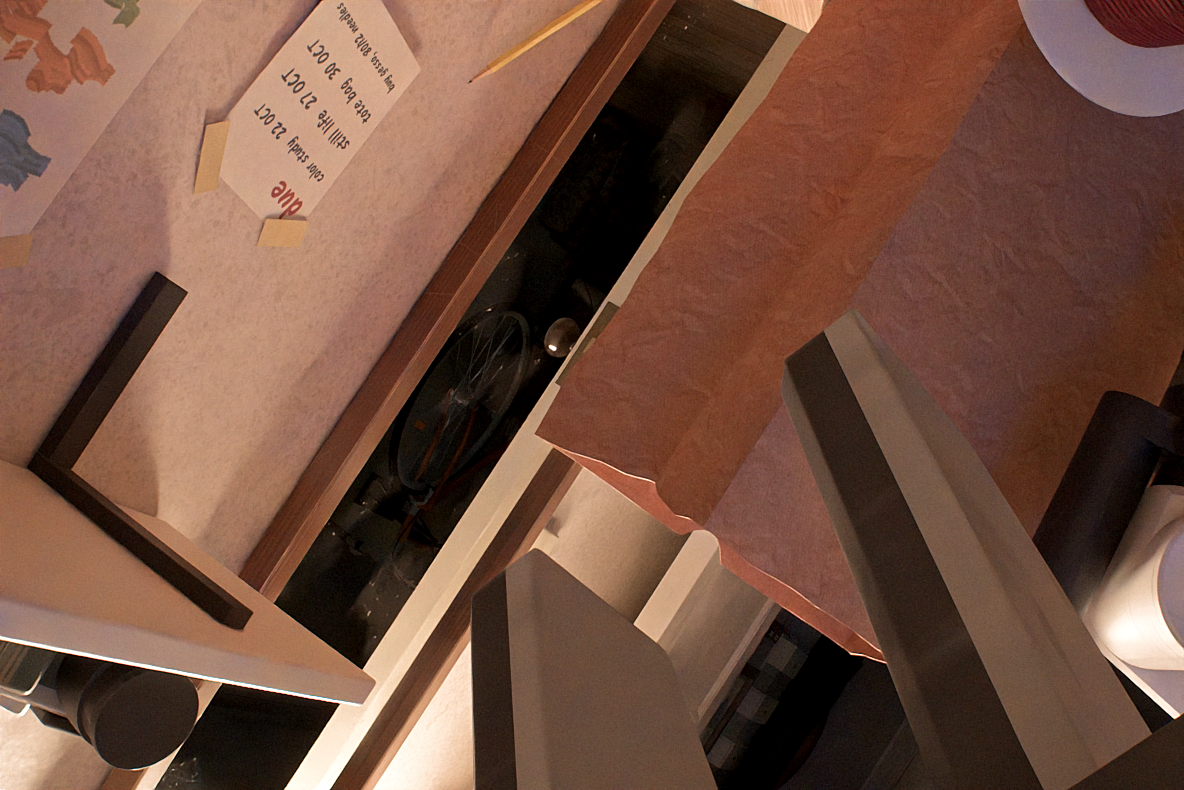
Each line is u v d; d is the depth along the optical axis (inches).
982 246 24.64
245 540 42.79
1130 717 3.84
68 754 40.13
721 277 27.16
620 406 27.42
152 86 30.15
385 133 38.43
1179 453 23.35
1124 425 23.58
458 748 68.83
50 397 32.29
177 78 30.68
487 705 4.44
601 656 4.83
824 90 28.21
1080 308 26.42
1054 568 23.18
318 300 39.76
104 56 28.47
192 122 31.81
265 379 39.48
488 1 39.31
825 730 206.59
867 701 206.29
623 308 28.59
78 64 27.98
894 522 3.73
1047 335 25.97
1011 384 25.83
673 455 25.87
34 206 28.92
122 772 42.30
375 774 58.19
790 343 24.45
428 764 66.39
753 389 24.43
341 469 43.33
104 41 28.26
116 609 25.55
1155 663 23.33
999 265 24.88
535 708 4.25
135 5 28.46
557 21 40.46
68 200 29.72
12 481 30.16
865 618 25.03
